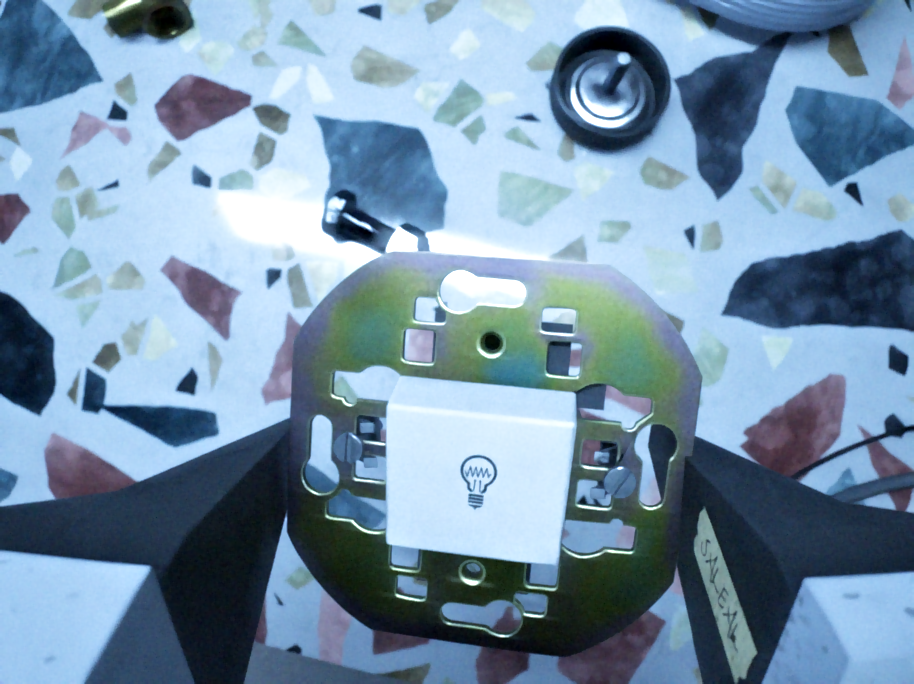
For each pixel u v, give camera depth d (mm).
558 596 109
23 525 75
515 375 106
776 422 314
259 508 101
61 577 64
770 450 313
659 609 312
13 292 330
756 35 321
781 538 73
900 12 318
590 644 109
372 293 109
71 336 328
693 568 97
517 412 96
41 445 327
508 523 100
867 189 316
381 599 114
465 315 107
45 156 332
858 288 314
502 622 315
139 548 72
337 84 328
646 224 319
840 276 315
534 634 110
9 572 64
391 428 98
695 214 319
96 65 333
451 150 324
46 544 72
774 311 316
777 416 314
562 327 107
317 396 112
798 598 64
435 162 324
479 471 98
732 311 316
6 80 335
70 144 332
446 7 327
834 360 314
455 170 324
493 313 106
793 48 320
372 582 114
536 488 97
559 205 321
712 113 320
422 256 107
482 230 322
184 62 331
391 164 325
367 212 325
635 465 105
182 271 327
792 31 305
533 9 325
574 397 100
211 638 81
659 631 312
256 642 322
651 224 319
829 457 307
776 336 315
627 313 103
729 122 320
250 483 97
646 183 320
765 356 315
